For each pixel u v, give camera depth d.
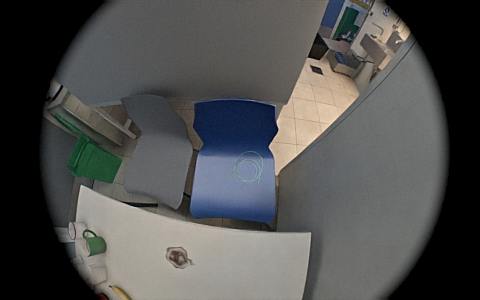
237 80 0.521
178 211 1.079
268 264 0.355
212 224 1.053
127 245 0.346
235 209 0.693
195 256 0.359
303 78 1.722
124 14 0.211
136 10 0.214
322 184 0.447
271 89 0.549
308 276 0.374
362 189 0.254
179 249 0.364
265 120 0.600
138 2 0.191
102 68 0.393
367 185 0.240
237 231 0.396
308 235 0.389
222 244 0.379
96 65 0.365
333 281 0.245
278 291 0.316
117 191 1.100
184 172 0.739
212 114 0.587
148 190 0.709
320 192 0.452
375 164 0.224
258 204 0.695
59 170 0.625
